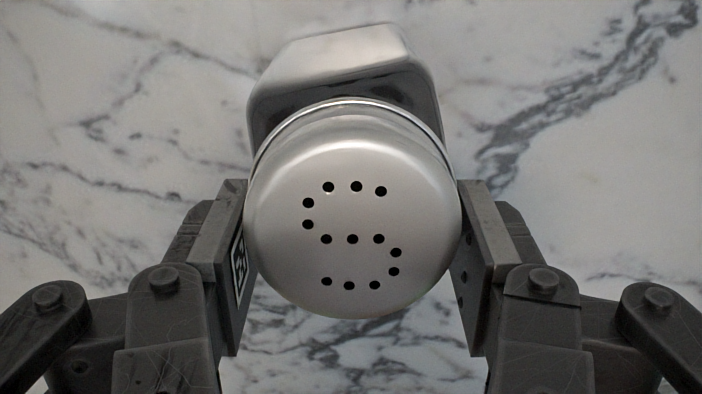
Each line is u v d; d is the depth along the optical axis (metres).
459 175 0.206
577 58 0.186
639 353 0.078
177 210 0.211
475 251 0.100
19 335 0.072
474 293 0.100
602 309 0.086
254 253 0.099
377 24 0.181
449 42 0.184
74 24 0.179
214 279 0.094
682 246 0.221
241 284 0.107
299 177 0.092
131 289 0.083
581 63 0.187
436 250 0.098
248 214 0.096
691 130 0.197
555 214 0.213
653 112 0.194
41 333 0.073
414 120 0.103
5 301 0.232
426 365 0.247
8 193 0.207
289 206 0.094
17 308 0.077
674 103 0.193
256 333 0.238
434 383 0.252
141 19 0.179
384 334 0.238
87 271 0.224
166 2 0.177
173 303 0.080
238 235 0.104
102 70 0.186
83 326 0.080
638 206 0.212
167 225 0.214
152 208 0.211
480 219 0.106
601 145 0.200
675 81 0.189
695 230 0.217
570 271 0.225
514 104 0.194
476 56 0.186
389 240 0.097
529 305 0.080
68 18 0.178
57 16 0.177
